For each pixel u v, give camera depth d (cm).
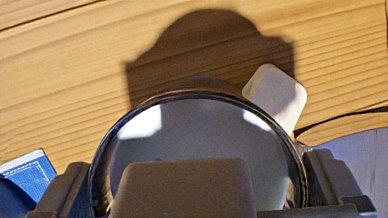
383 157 37.9
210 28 33.5
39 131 33.6
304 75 36.8
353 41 36.6
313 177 17.1
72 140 34.5
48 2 30.0
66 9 31.1
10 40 30.4
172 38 33.1
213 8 32.9
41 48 31.2
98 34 31.7
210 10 32.9
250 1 33.3
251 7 33.5
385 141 37.2
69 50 31.7
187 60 34.0
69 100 33.2
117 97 33.9
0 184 33.4
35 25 30.4
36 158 34.2
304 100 36.4
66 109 33.4
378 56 37.8
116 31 32.0
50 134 33.9
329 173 16.6
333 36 36.0
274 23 34.4
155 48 33.1
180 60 33.9
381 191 39.5
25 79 31.8
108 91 33.6
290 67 36.2
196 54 34.0
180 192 10.7
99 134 34.8
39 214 15.0
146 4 31.7
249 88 35.5
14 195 34.1
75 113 33.7
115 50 32.5
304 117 38.4
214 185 10.9
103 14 31.3
